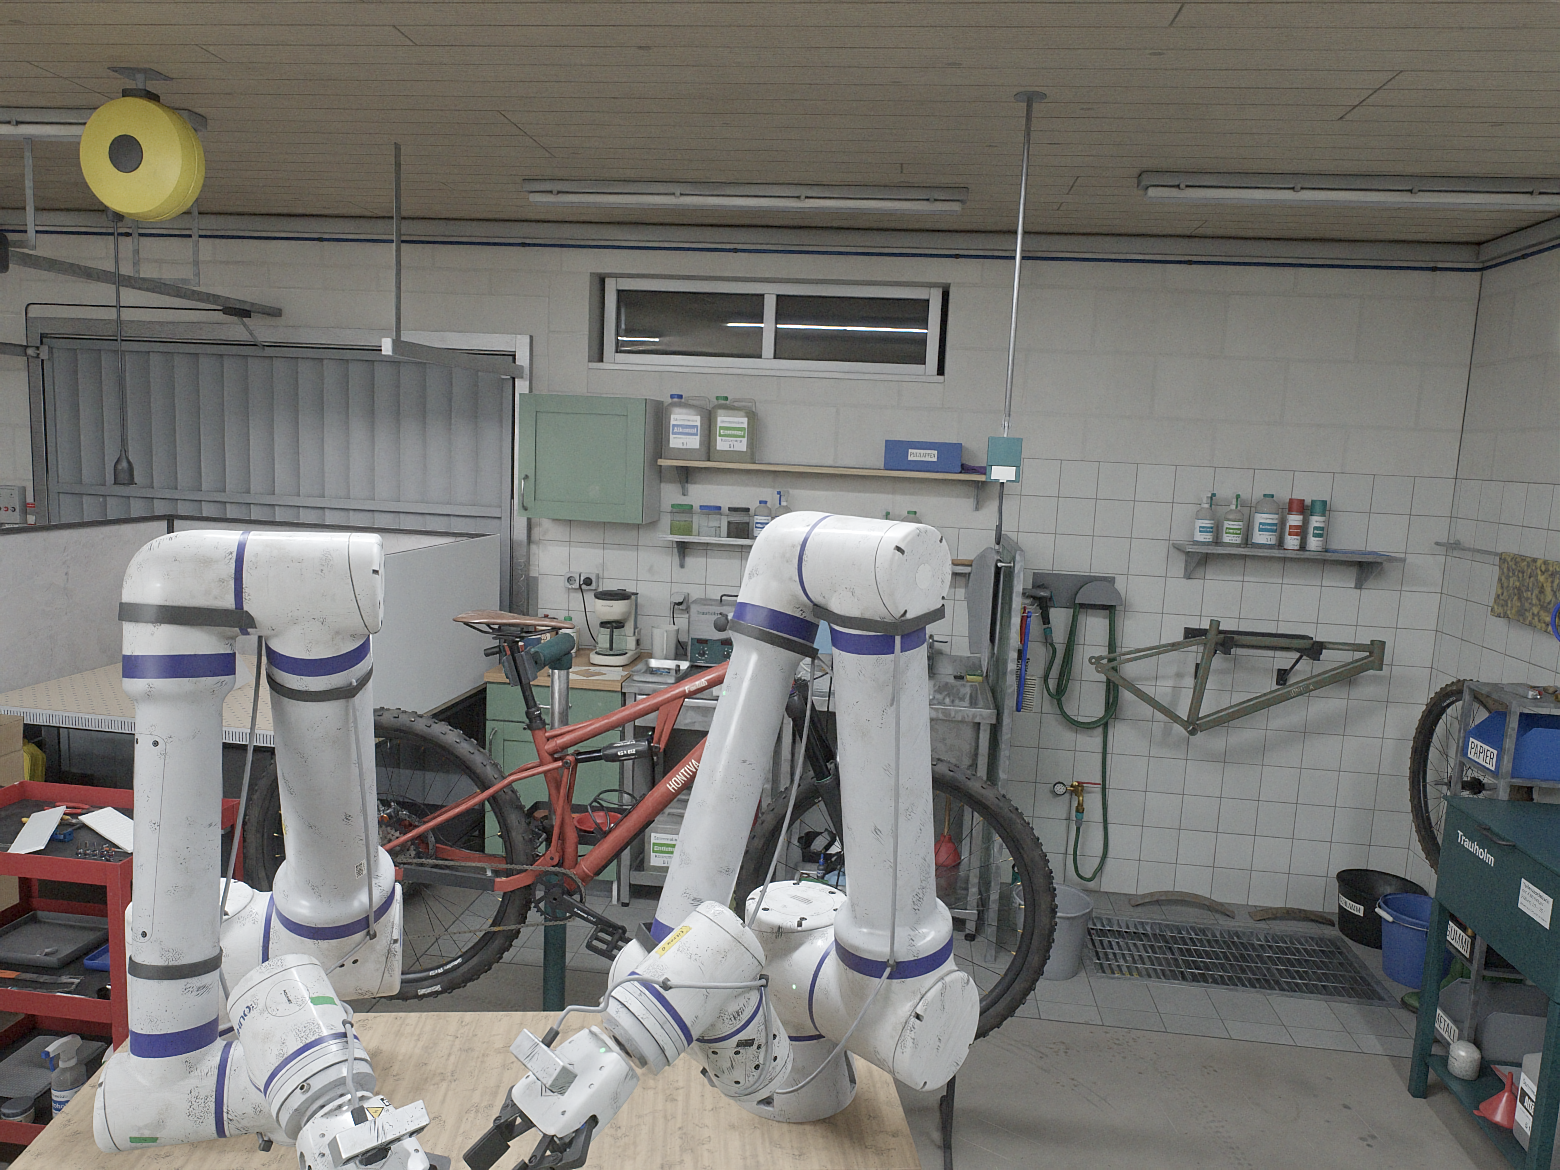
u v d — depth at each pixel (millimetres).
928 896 1367
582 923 4026
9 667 3888
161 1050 1153
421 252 4551
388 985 1515
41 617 4013
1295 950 4142
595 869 2504
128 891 2401
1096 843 4521
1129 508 4335
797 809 2433
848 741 1318
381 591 1268
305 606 1200
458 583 4067
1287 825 4416
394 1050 1638
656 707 2443
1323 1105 3097
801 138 3073
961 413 4369
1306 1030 3504
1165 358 4247
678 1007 1121
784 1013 1513
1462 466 4130
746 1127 1494
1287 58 2296
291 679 1251
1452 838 3018
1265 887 4459
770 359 4556
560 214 4314
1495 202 3151
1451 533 4182
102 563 4287
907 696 1287
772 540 1351
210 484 4772
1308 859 4424
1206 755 4420
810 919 1512
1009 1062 3241
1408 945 3803
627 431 4227
